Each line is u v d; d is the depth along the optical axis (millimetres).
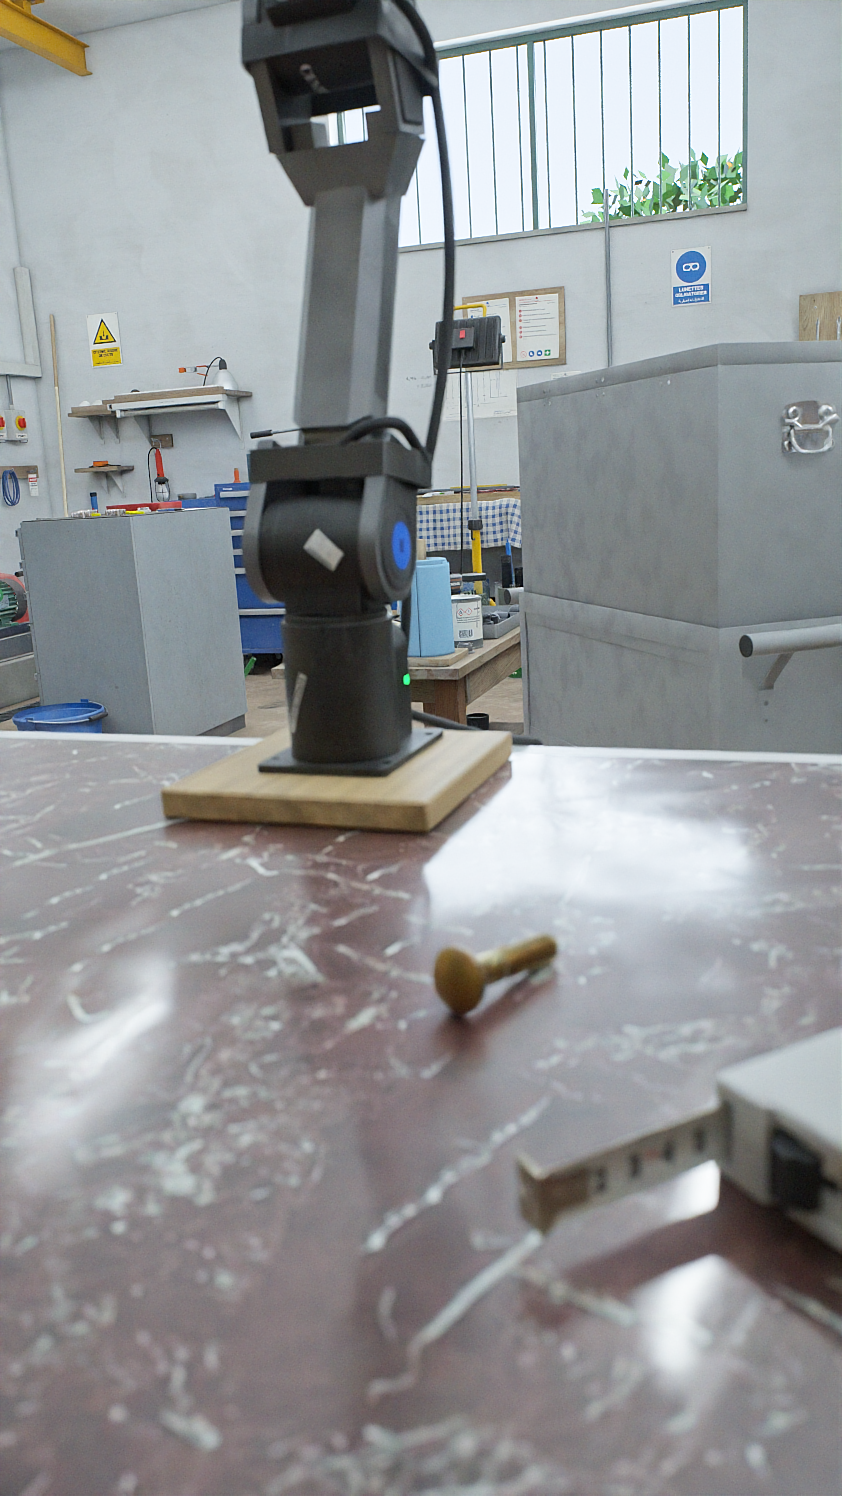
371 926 464
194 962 438
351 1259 266
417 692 2805
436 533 5170
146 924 480
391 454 614
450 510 5110
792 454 1410
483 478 5809
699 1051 351
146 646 3926
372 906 485
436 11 5361
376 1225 278
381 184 636
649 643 1585
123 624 3918
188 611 4184
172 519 4067
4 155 6214
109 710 4018
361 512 609
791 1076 282
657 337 5387
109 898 513
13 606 5647
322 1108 331
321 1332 244
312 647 628
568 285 5460
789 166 5046
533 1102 328
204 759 764
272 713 4887
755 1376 225
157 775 729
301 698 640
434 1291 254
